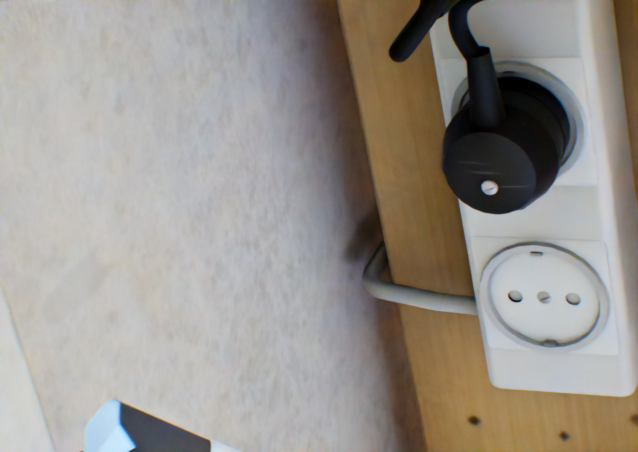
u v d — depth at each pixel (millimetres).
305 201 671
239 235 621
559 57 589
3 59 486
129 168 551
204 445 166
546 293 640
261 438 643
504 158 574
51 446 431
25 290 500
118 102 543
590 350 646
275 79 644
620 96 619
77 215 524
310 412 682
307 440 680
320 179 683
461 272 695
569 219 621
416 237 694
